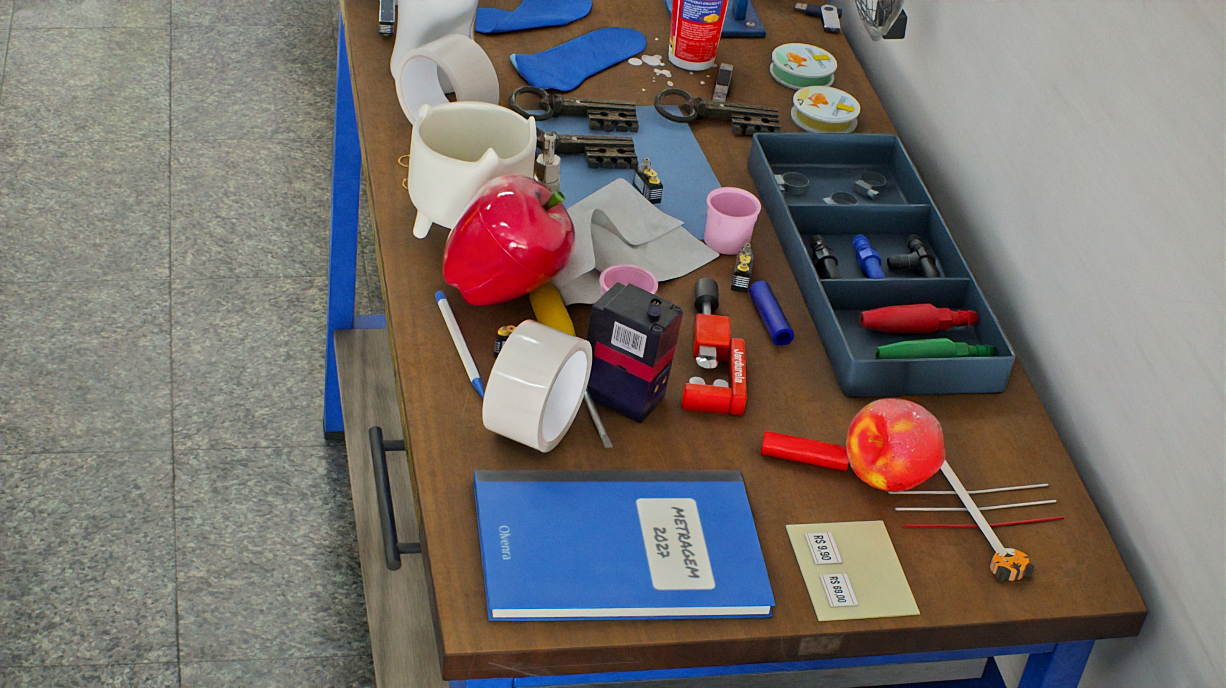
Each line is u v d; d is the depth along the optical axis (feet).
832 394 5.578
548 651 4.696
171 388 9.644
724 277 5.961
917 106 6.754
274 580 8.709
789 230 6.024
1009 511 5.269
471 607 4.769
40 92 11.634
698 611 4.819
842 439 5.427
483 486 5.045
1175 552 5.017
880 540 5.114
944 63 6.496
